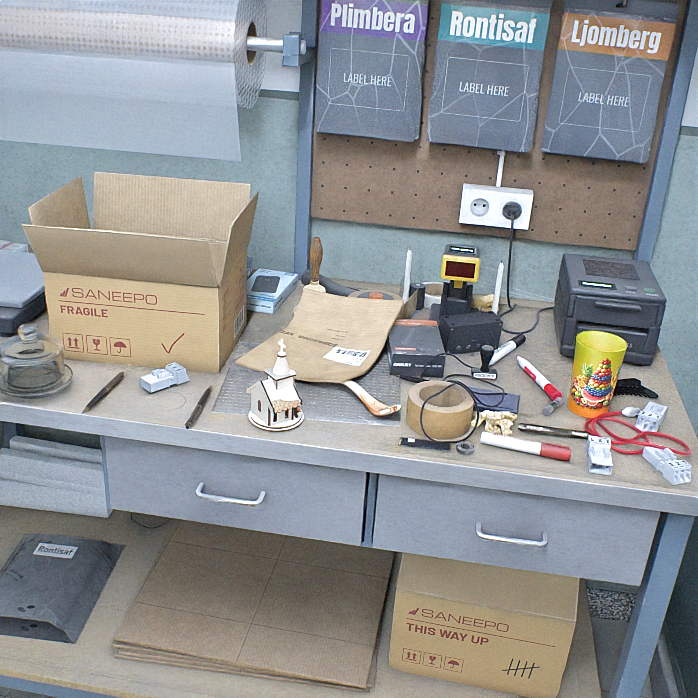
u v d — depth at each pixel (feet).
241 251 4.865
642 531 4.049
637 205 5.532
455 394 4.370
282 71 5.603
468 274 5.041
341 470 4.177
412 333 4.987
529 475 3.957
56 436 7.215
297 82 5.618
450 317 5.062
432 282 5.955
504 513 4.131
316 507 4.299
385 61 5.210
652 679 6.393
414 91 5.270
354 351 4.961
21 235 6.441
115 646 5.499
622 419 4.485
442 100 5.263
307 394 4.542
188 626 5.612
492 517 4.153
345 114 5.392
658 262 5.743
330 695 5.309
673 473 3.930
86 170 6.128
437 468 4.021
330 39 5.207
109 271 4.446
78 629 5.665
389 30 5.130
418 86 5.254
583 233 5.669
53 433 7.206
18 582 5.820
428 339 4.923
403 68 5.213
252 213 4.908
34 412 4.266
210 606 5.795
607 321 4.976
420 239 5.947
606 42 4.968
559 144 5.269
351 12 5.122
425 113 5.501
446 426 4.168
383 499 4.211
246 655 5.412
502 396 4.524
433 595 5.174
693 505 3.884
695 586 5.869
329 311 5.292
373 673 5.429
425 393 4.383
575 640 5.855
